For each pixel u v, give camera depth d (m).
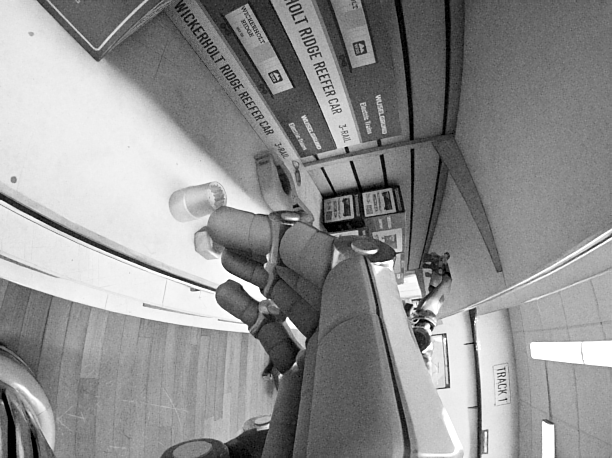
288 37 0.222
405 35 0.287
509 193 0.264
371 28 0.207
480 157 0.340
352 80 0.270
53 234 0.328
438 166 0.565
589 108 0.098
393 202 0.586
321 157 0.553
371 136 0.355
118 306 0.726
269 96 0.296
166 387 0.915
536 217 0.205
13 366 0.292
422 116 0.423
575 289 1.554
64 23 0.086
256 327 0.106
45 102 0.088
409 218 0.812
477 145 0.341
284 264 0.069
